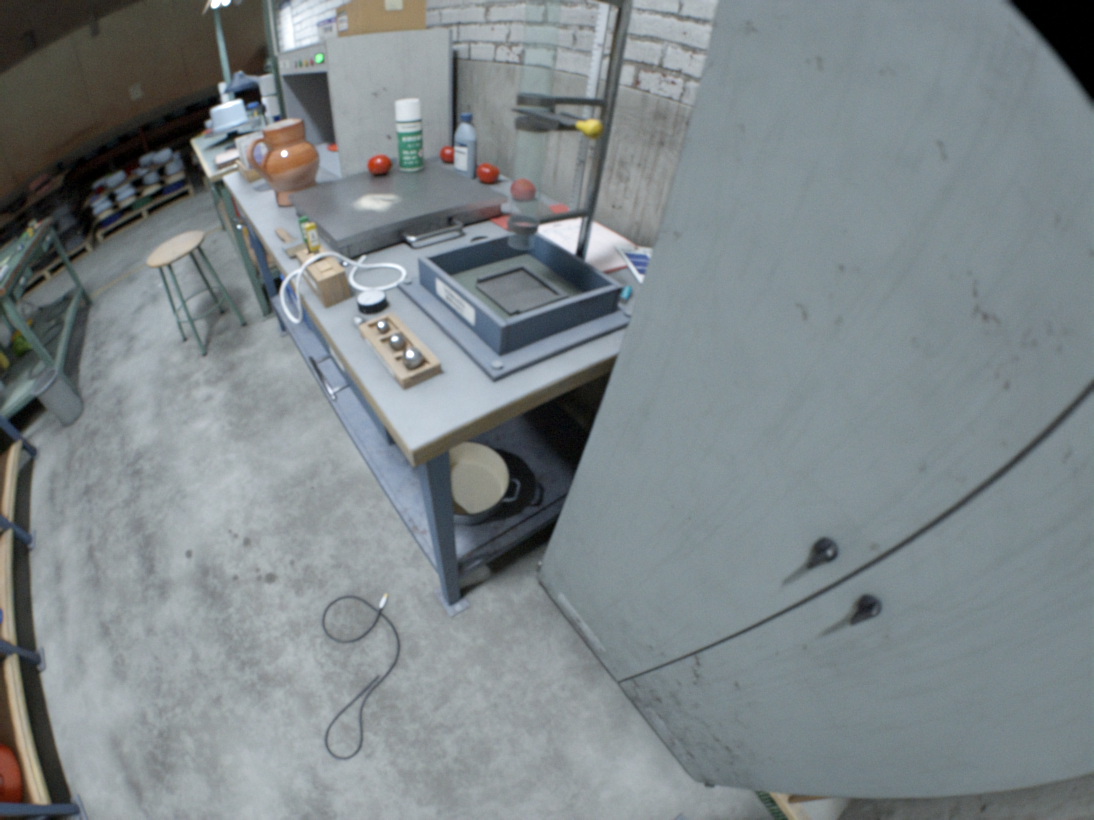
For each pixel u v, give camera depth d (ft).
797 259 0.865
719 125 0.785
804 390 1.066
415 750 3.503
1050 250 0.239
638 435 1.881
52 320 5.873
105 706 3.292
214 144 5.152
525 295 2.162
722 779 2.670
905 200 0.512
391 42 2.295
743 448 1.394
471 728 3.632
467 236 2.646
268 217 2.934
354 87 2.543
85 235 9.209
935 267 0.539
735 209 0.930
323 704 3.652
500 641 4.057
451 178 2.844
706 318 1.251
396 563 4.409
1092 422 0.281
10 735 2.399
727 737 2.364
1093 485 0.307
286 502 4.704
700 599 2.039
